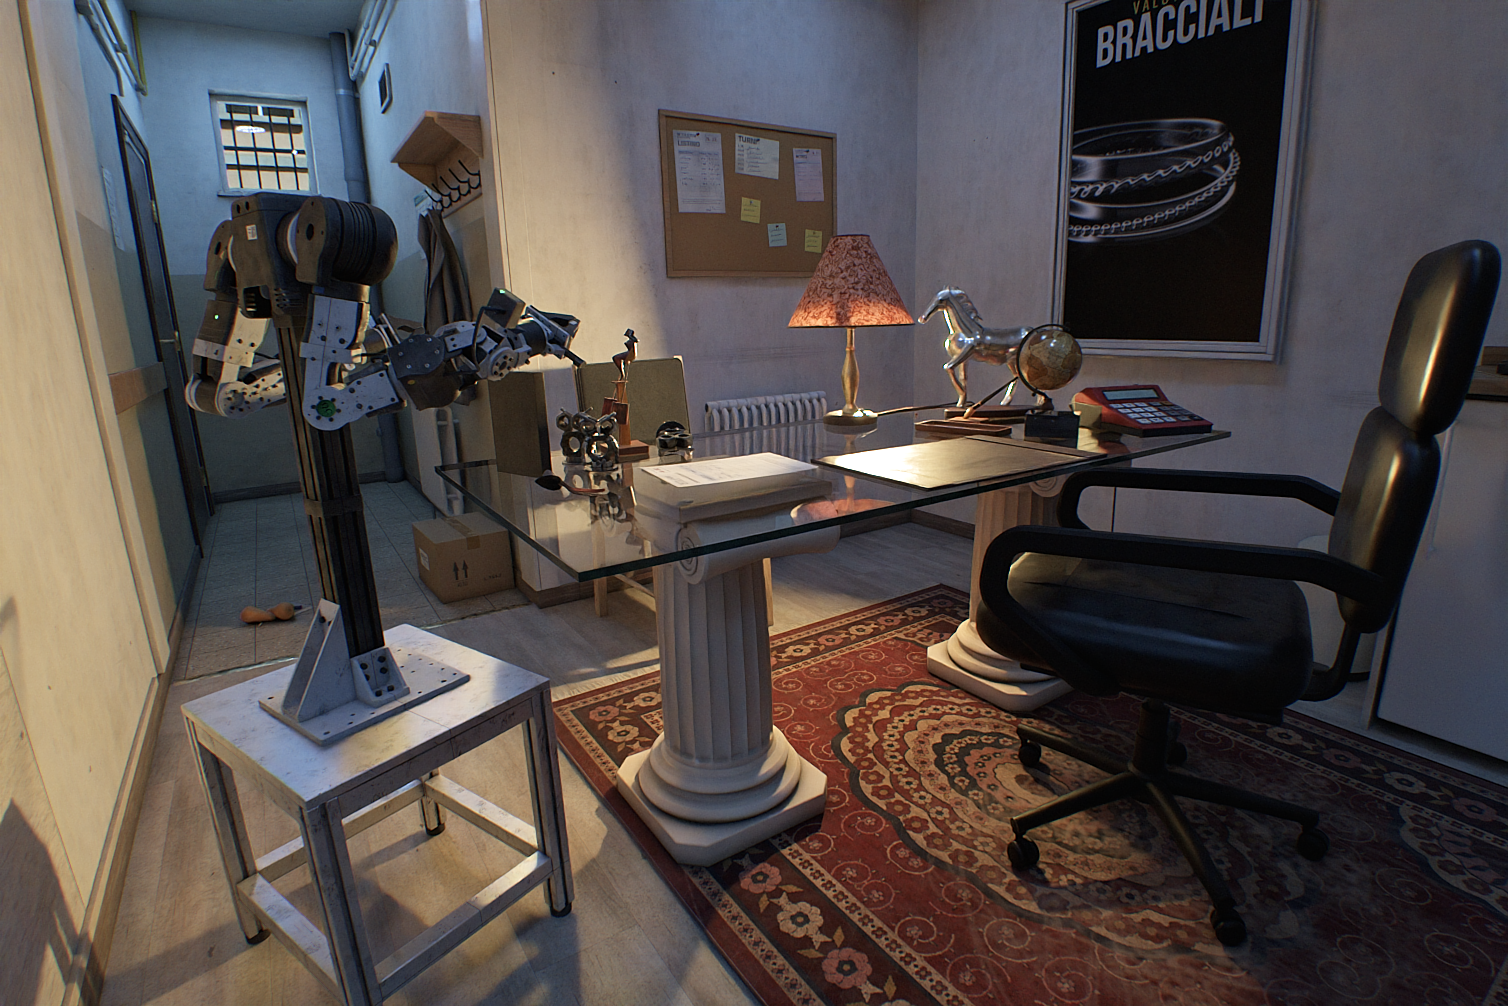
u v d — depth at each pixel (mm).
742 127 2920
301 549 3684
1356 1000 1096
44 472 1461
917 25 3315
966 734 1892
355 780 984
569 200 2613
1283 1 2145
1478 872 1333
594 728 1972
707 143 2849
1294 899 1305
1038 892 1358
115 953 1251
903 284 3553
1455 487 1617
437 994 1181
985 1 3009
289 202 987
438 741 1085
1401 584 1009
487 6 2332
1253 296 2364
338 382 1093
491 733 1165
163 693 2146
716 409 2990
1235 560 1068
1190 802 1590
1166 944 1227
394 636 1435
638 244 2785
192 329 4521
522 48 2429
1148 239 2618
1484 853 1379
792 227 3136
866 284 1891
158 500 2743
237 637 2622
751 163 2970
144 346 3015
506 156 2454
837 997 1158
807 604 2804
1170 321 2602
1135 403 1824
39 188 1740
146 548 2362
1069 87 2746
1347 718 1893
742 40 2860
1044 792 1648
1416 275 1146
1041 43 2837
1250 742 1800
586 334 2740
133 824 1570
